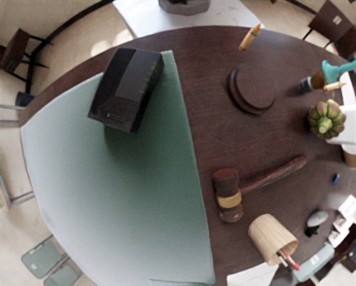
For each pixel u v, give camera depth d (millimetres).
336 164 219
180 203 227
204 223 233
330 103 131
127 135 213
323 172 222
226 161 218
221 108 207
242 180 222
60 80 198
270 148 215
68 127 211
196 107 208
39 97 201
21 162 763
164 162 218
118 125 168
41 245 657
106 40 850
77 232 247
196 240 239
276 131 211
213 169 220
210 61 197
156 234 238
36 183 231
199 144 215
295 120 207
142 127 211
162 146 215
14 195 561
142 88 165
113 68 165
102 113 168
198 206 228
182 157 217
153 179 222
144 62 162
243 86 179
